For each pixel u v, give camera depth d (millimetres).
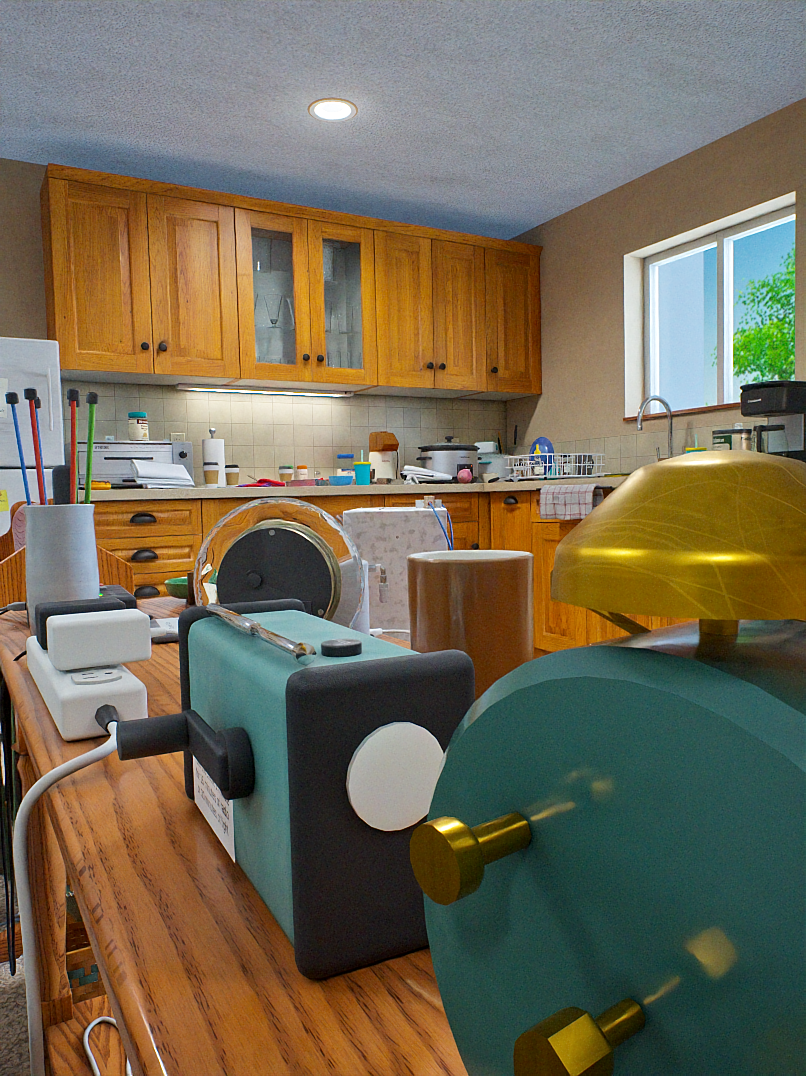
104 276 3281
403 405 4364
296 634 311
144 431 3322
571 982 124
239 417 3911
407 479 3734
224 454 3881
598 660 118
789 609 99
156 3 2354
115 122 3082
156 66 2694
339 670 230
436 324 4076
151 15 2411
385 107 3018
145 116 3040
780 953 97
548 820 126
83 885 301
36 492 2904
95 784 401
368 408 4259
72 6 2358
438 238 4060
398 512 1793
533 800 128
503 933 136
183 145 3295
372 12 2425
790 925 95
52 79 2759
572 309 4190
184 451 3327
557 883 125
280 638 269
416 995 225
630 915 114
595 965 120
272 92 2885
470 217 4239
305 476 3995
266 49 2609
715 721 101
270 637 276
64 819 361
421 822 241
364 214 4153
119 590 1019
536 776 127
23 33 2486
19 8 2361
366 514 1795
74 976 1183
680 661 109
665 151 3475
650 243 3712
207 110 3006
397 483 3843
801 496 107
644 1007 113
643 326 3940
